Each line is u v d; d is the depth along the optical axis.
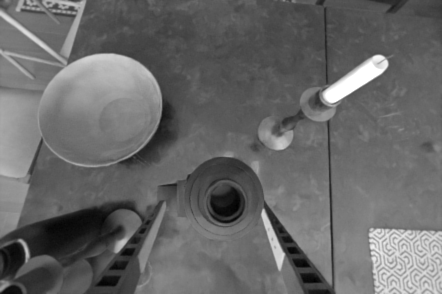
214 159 0.152
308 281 0.098
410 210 0.384
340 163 0.399
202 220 0.137
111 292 0.083
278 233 0.123
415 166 0.404
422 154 0.411
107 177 0.375
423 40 0.475
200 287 0.340
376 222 0.376
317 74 0.443
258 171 0.389
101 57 0.347
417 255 0.363
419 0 1.478
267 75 0.437
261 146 0.400
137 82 0.386
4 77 1.210
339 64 0.451
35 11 1.310
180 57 0.438
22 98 0.696
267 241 0.361
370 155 0.405
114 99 0.404
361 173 0.396
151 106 0.389
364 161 0.402
